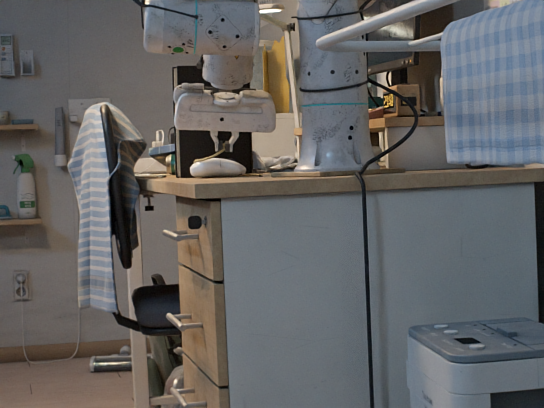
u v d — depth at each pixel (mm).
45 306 4522
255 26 2133
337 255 2003
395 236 2036
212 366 1981
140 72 4662
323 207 1997
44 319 4519
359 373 2010
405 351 2037
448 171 2127
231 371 1941
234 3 2150
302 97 2174
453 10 2555
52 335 4527
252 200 1959
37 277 4516
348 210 2011
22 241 4501
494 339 1659
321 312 1992
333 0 2128
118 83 4634
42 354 4503
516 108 1036
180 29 2106
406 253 2042
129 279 3197
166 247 4678
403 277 2039
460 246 2074
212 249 1938
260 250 1961
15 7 4512
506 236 2102
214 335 1948
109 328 4598
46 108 4543
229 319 1942
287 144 3459
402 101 2316
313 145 2143
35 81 4531
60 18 4567
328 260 1998
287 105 3635
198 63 2335
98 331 4585
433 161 2322
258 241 1961
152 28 2096
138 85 4658
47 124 4542
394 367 2030
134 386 3195
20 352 4477
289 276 1976
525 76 1021
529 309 2113
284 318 1971
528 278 2114
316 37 2141
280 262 1972
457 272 2071
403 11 997
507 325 1783
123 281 4621
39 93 4535
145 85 4667
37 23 4538
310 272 1987
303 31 2162
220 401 1936
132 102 4649
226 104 2288
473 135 1134
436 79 2667
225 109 2308
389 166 2293
